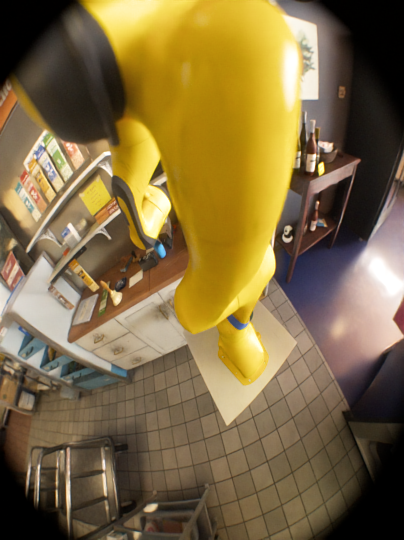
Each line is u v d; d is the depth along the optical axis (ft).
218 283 0.497
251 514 1.417
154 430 3.257
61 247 2.661
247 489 1.804
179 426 3.182
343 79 1.606
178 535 0.855
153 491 2.176
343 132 2.715
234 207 0.227
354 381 1.951
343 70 1.435
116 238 3.141
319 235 3.724
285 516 1.124
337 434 1.592
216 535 1.284
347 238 4.115
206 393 3.519
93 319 2.527
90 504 1.129
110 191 2.507
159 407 3.647
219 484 2.054
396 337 1.586
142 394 4.033
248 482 1.896
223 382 1.474
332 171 2.094
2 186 1.205
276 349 1.443
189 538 1.063
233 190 0.204
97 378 3.838
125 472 2.566
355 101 1.790
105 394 4.354
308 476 1.432
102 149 2.004
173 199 0.315
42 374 2.760
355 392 1.809
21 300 1.612
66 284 3.064
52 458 2.742
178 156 0.197
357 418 1.193
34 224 2.042
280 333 1.522
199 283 0.599
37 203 1.660
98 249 3.114
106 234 2.931
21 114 0.864
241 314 1.015
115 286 2.768
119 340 3.109
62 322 2.599
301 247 3.793
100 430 3.501
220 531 1.334
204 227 0.289
